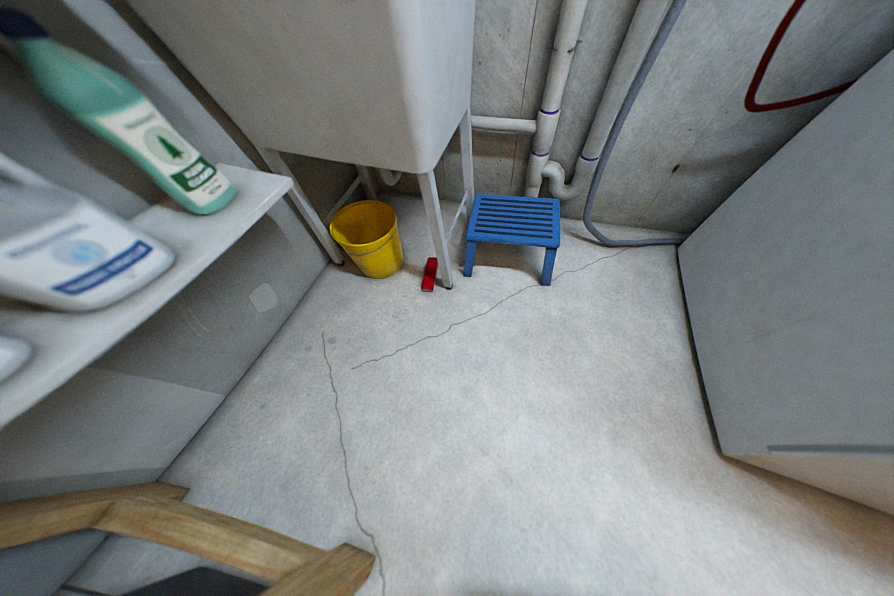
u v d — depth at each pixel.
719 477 0.766
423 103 0.553
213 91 0.663
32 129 0.541
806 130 0.779
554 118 0.935
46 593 0.717
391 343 1.003
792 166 0.779
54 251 0.443
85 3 0.575
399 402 0.888
